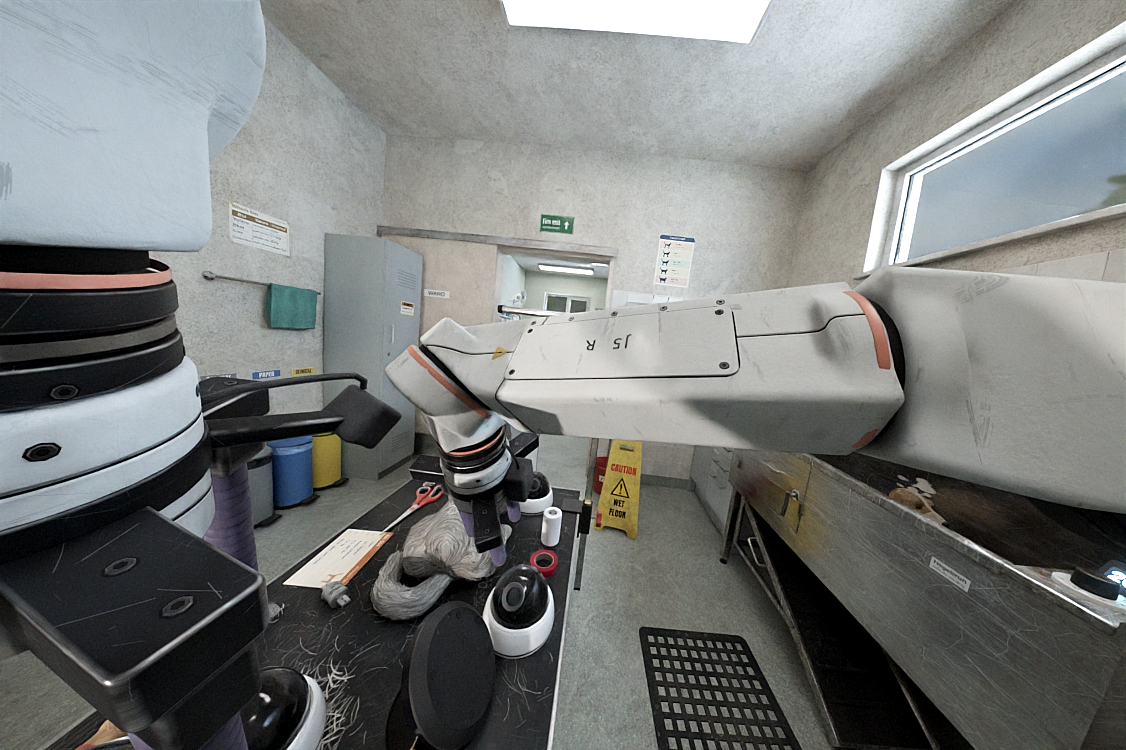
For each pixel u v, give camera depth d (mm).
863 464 1457
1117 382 78
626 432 164
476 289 2381
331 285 1959
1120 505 75
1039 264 912
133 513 68
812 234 2068
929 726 936
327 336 2001
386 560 552
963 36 1163
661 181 2266
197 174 71
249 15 66
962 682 557
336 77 1791
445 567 484
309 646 388
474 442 236
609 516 1844
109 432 61
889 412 98
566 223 2337
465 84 1765
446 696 300
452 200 2363
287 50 1554
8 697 725
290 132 1636
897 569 716
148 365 68
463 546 495
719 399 117
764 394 110
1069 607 436
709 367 124
